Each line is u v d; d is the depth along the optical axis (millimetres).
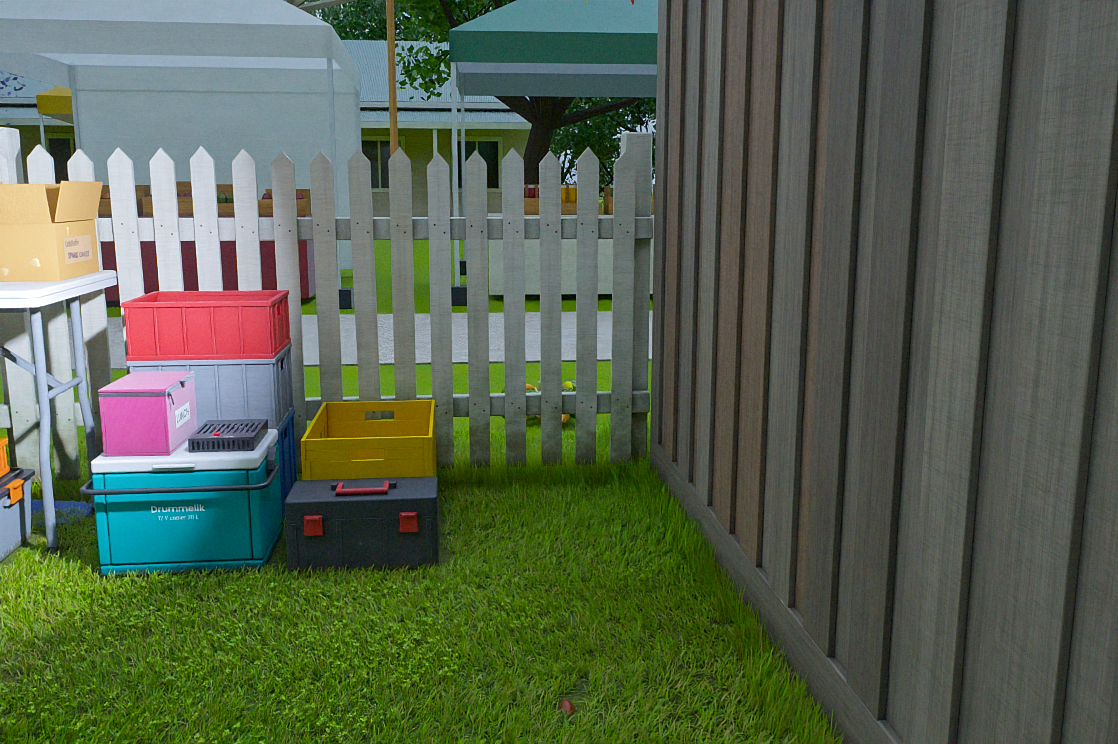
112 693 1851
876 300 1509
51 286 2442
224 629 2161
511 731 1725
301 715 1782
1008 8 1143
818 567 1774
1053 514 1070
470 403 3199
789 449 1917
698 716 1817
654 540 2710
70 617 2217
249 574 2422
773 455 2056
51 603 2266
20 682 1937
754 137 2102
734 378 2287
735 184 2250
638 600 2291
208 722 1793
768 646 1981
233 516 2455
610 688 1917
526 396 3235
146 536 2439
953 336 1278
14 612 2240
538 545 2681
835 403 1680
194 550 2459
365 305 3104
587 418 3253
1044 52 1093
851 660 1632
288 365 3010
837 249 1659
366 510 2466
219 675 1926
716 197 2417
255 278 3051
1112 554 994
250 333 2725
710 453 2534
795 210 1859
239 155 2981
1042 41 1096
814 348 1809
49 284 2489
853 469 1641
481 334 3162
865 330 1583
